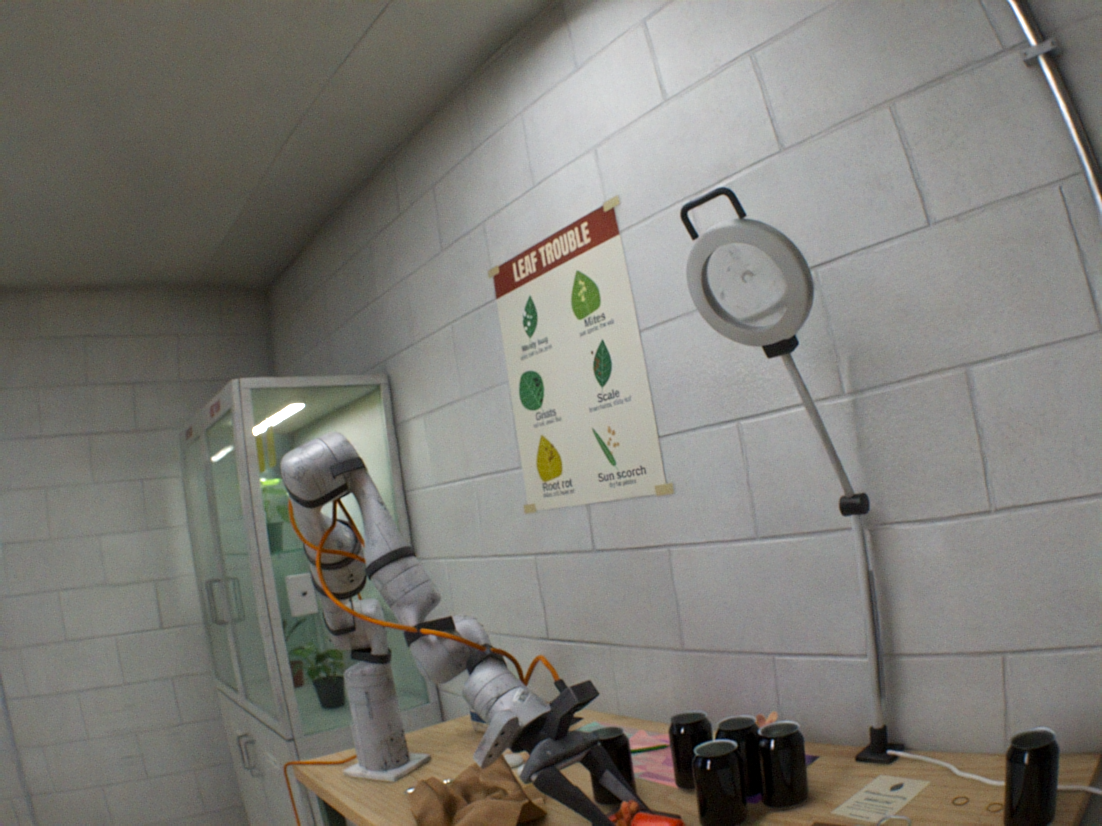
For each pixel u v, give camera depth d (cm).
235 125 172.7
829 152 99.4
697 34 116.7
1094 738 68.2
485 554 177.0
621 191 134.7
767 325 91.0
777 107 105.7
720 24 112.4
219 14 127.0
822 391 103.9
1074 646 72.4
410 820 98.4
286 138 186.1
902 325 92.8
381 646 124.0
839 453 102.0
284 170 204.4
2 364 227.1
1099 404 70.7
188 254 249.8
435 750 132.6
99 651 231.2
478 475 177.6
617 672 141.6
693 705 125.7
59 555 229.6
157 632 247.7
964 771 77.6
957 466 87.1
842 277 99.9
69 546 232.9
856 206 96.9
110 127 155.7
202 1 121.2
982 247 82.2
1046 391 76.5
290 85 160.9
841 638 101.7
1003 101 76.5
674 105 122.6
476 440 177.5
